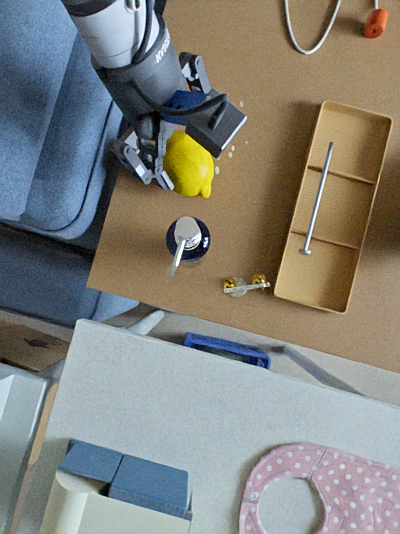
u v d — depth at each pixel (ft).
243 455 1.449
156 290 1.483
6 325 3.891
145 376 1.466
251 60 1.532
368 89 1.524
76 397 1.462
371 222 1.496
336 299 1.470
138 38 0.796
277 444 1.451
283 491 1.442
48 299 1.872
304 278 1.475
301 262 1.478
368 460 1.437
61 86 1.326
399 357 1.468
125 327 3.839
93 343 1.473
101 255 1.491
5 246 1.893
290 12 1.542
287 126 1.517
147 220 1.498
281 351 3.872
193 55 1.064
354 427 1.454
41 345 3.425
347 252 1.480
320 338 1.472
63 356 3.353
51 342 3.638
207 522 1.436
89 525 1.199
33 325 3.891
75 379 1.466
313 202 1.490
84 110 1.323
